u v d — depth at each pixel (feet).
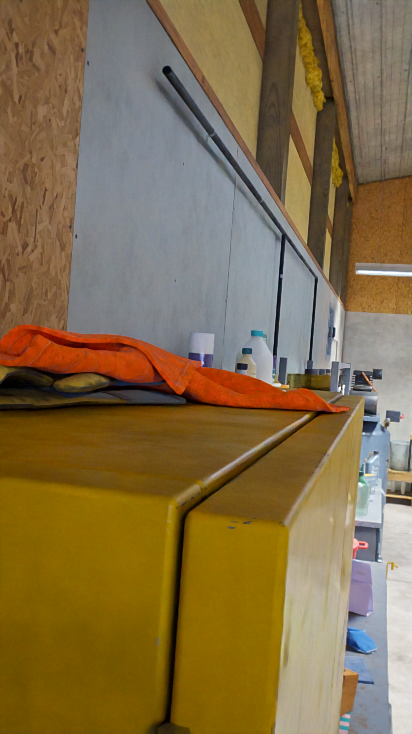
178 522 0.804
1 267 3.228
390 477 28.133
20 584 0.842
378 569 8.917
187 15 7.246
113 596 0.812
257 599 0.769
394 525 24.398
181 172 5.809
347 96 20.637
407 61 18.675
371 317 30.346
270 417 2.006
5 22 3.107
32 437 1.215
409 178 29.939
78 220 3.977
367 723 5.044
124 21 4.402
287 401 2.313
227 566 0.777
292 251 12.736
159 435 1.379
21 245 3.388
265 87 11.267
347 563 3.229
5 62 3.131
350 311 30.601
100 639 0.816
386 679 5.780
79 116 3.892
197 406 2.224
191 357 5.736
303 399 2.333
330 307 22.259
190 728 0.788
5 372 1.528
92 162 4.100
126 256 4.743
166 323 5.724
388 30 16.848
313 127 18.481
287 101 11.178
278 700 0.787
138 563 0.804
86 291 4.156
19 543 0.842
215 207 7.004
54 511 0.830
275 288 11.133
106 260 4.413
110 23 4.198
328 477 1.362
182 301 6.124
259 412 2.163
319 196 18.980
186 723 0.790
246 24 9.918
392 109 22.048
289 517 0.809
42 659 0.835
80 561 0.822
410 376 29.939
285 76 11.185
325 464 1.286
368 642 6.392
